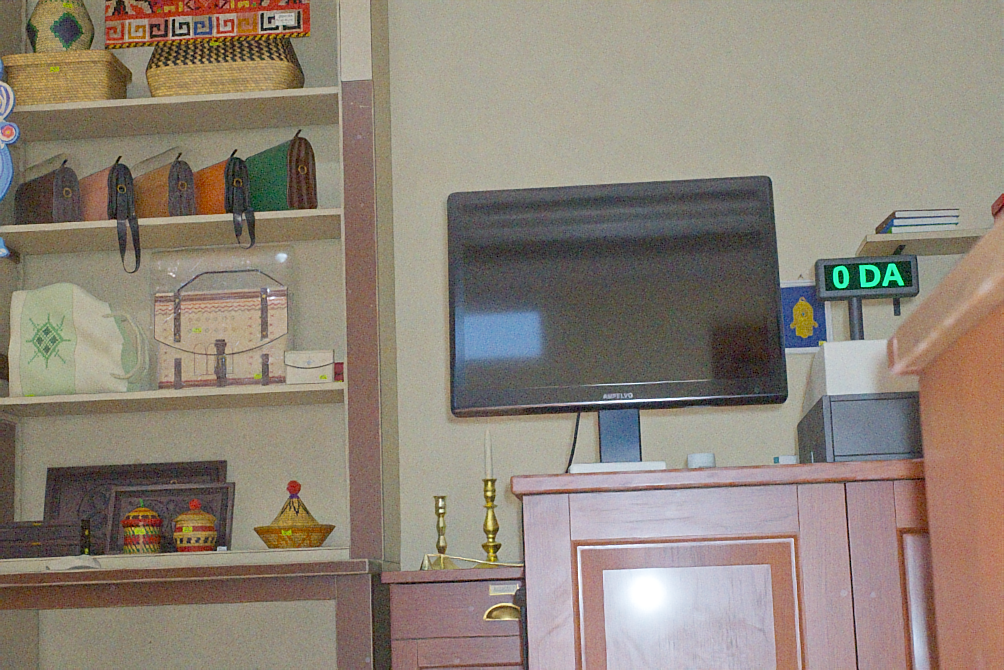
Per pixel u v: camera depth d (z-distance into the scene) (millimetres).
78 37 4520
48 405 4325
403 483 4453
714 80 4560
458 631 3950
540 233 2801
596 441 4427
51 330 4335
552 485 2463
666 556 2457
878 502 2438
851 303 2582
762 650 2419
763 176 2798
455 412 2732
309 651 4393
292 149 4333
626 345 2733
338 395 4327
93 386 4303
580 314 2755
